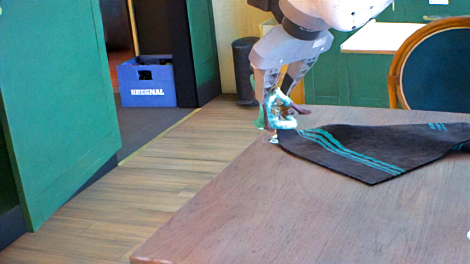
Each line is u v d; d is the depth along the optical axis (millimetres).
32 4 2448
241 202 1050
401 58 1679
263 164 1180
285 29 843
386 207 985
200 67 4045
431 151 1145
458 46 1596
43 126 2592
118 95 4606
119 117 4126
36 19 2485
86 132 2951
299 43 850
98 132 3066
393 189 1037
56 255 2584
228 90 4329
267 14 3973
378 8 745
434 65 1637
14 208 2720
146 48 4424
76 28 2803
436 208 966
